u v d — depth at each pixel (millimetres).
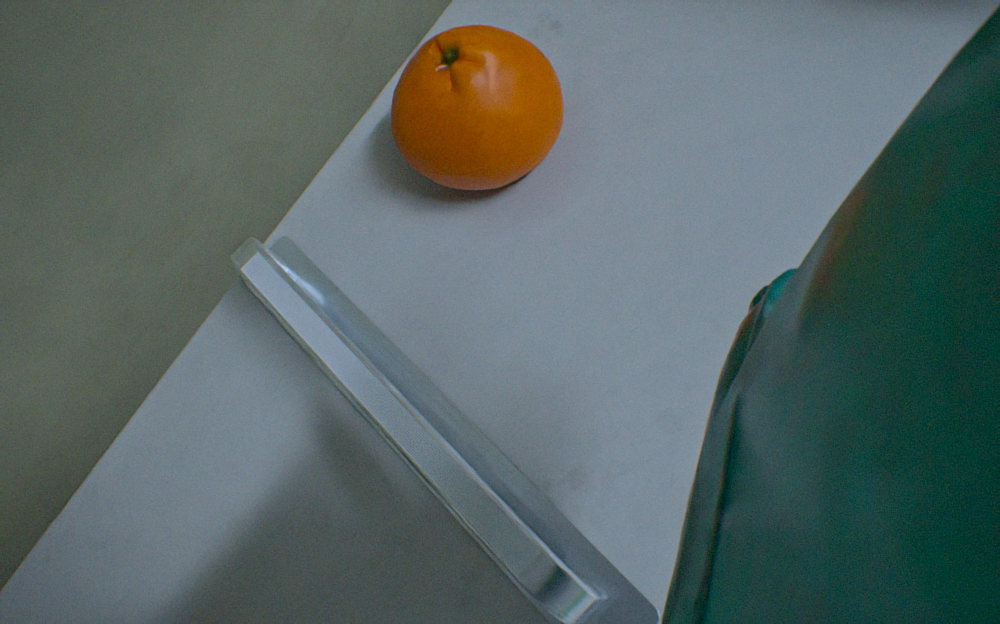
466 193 269
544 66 235
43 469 280
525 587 179
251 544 245
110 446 276
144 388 302
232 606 239
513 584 216
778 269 227
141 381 299
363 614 226
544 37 284
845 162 233
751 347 98
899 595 52
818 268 85
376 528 234
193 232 282
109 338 275
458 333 250
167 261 279
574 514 218
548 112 236
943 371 56
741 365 104
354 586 230
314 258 278
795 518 70
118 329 276
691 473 213
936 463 53
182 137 257
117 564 256
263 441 257
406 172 280
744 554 79
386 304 262
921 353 59
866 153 232
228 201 289
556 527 218
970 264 57
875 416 63
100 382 282
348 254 275
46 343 254
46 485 285
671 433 219
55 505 294
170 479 262
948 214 62
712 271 233
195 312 304
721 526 87
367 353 256
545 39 284
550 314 243
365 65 311
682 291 233
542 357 239
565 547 215
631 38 273
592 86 270
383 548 231
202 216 282
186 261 287
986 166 59
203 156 269
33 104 211
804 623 63
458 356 247
